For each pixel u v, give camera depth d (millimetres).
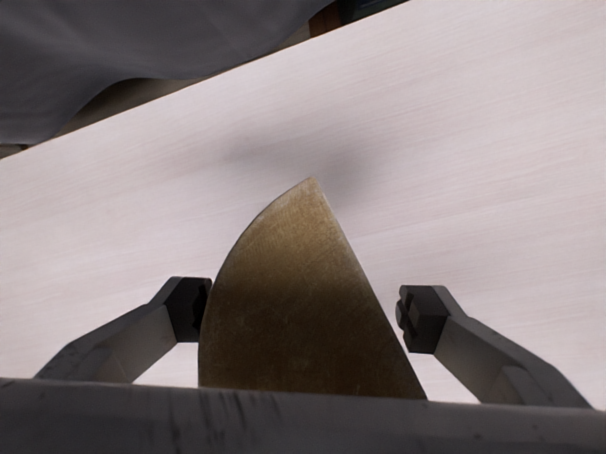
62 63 206
